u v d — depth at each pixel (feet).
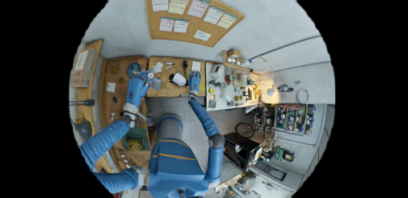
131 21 0.876
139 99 1.181
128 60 2.247
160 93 2.742
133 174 0.702
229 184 4.884
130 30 1.111
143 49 2.076
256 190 4.574
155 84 2.532
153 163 1.394
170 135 3.081
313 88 1.738
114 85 2.025
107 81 1.866
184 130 6.009
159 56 2.709
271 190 2.969
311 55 1.160
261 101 4.937
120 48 1.576
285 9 0.436
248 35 1.656
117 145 1.869
